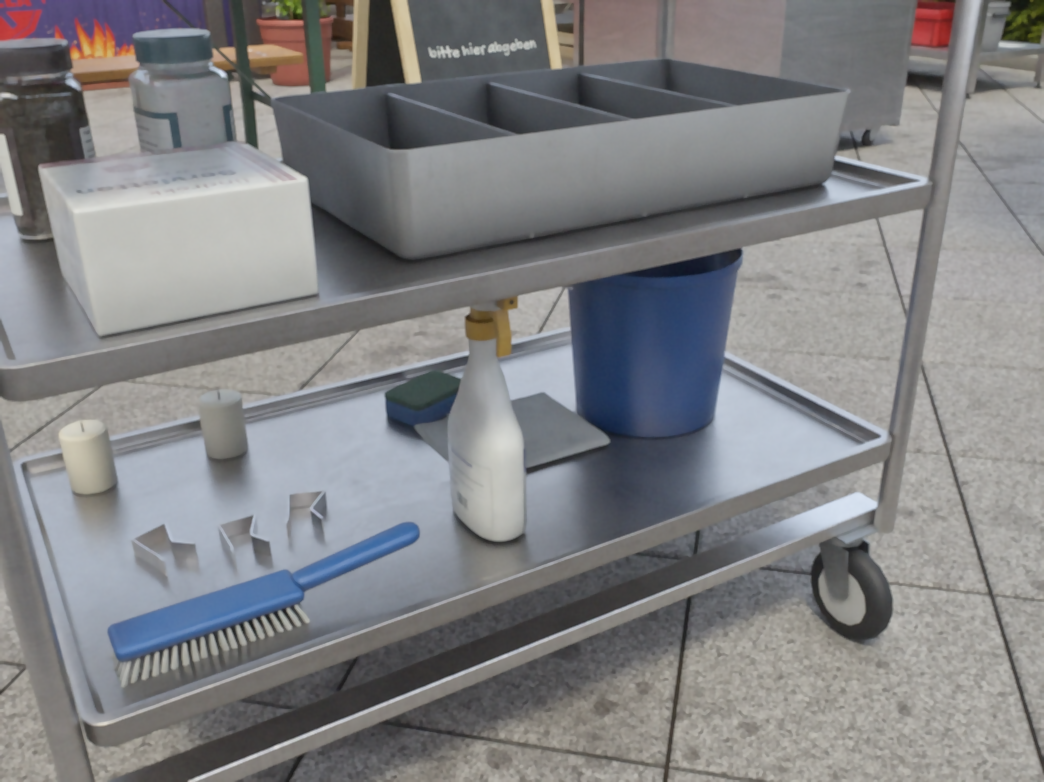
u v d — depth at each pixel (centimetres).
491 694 122.5
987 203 317.6
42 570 97.3
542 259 84.4
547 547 102.5
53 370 67.1
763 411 129.2
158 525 103.8
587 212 96.1
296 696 122.6
